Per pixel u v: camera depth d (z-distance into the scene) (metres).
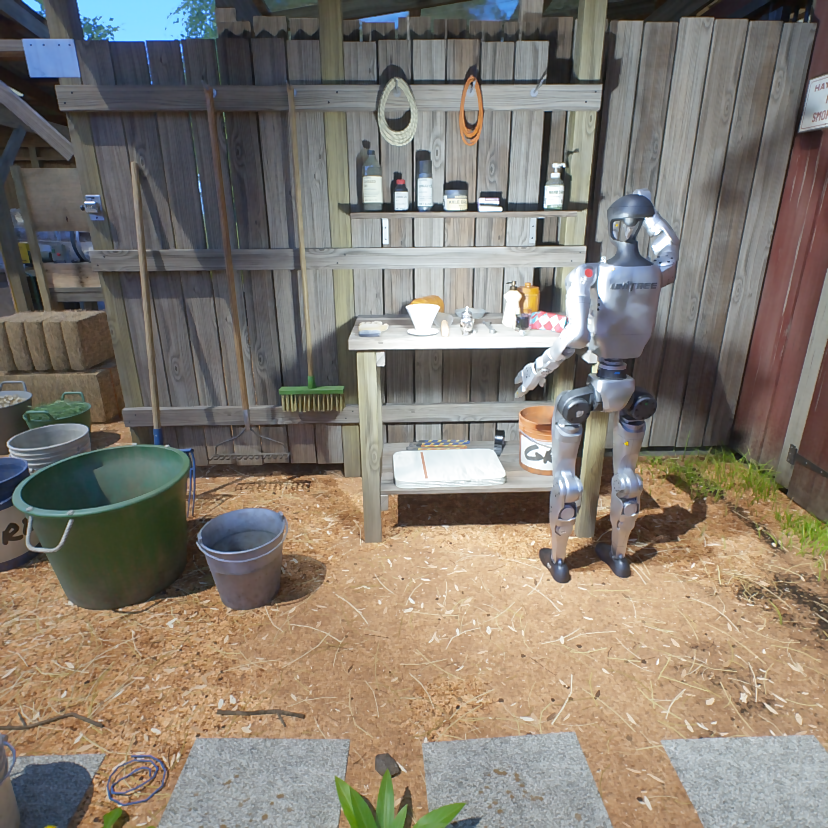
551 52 2.298
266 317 2.479
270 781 1.258
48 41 2.087
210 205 2.308
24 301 4.800
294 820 1.176
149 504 1.754
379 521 2.167
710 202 2.525
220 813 1.191
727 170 2.480
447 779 1.260
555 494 1.890
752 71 2.345
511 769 1.282
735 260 2.621
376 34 2.256
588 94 2.172
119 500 2.138
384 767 1.266
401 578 1.974
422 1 2.916
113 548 1.730
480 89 2.154
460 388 2.625
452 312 2.497
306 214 2.332
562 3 4.543
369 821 1.087
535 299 2.135
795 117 2.412
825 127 2.241
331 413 2.608
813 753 1.314
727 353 2.782
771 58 2.330
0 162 4.583
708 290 2.667
